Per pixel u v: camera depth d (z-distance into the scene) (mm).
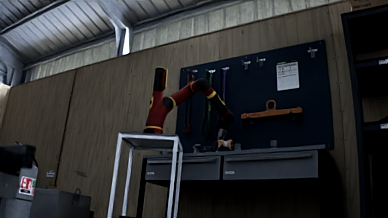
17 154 1436
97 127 4448
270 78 3153
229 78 3444
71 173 4460
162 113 2620
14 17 5786
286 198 2691
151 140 2565
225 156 2634
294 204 2630
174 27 4585
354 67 2118
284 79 3056
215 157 2686
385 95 2436
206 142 3359
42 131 5204
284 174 2290
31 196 2522
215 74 3570
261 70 3242
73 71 5226
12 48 6638
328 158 2432
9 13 5727
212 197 3125
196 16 4432
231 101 3340
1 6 5625
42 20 5659
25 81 6663
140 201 2987
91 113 4619
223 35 3692
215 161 2673
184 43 4010
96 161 4246
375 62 2035
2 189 1367
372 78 2282
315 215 2490
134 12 4982
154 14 4870
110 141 4214
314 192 2560
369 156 2376
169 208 2209
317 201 2519
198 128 3474
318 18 3035
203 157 2754
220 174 2618
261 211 2786
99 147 4298
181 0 4545
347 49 2186
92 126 4516
